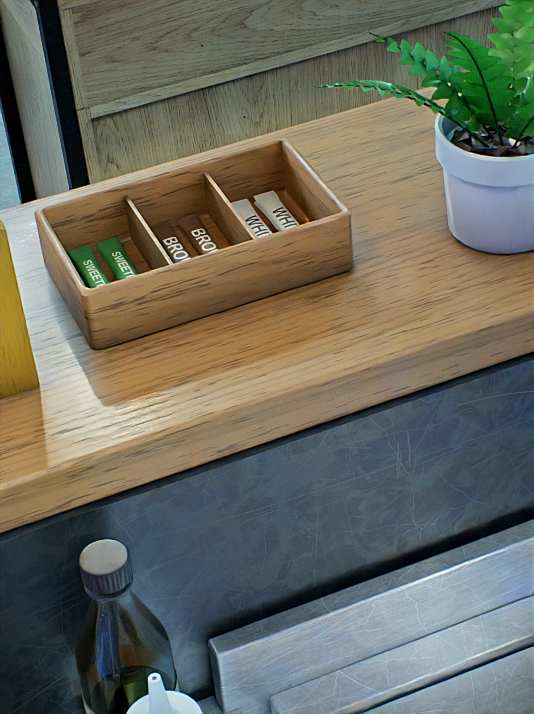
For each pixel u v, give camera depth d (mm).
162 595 1112
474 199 1128
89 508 1043
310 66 2349
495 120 1122
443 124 1149
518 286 1125
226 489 1079
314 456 1094
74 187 2294
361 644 1188
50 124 2449
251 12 2249
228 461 1068
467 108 1123
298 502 1113
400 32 2362
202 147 2355
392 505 1153
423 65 1104
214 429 1050
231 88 2317
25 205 1257
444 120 1149
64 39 2161
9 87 2653
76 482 1030
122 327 1101
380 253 1169
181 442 1046
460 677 1190
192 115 2317
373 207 1216
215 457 1065
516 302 1111
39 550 1043
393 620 1187
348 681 1183
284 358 1084
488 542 1198
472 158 1102
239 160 1201
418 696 1180
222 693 1159
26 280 1178
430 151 1271
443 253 1163
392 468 1131
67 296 1132
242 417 1054
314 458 1095
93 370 1090
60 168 2485
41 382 1085
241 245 1104
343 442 1097
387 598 1170
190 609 1131
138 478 1049
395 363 1081
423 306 1116
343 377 1069
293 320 1115
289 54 2309
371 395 1089
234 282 1117
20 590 1057
